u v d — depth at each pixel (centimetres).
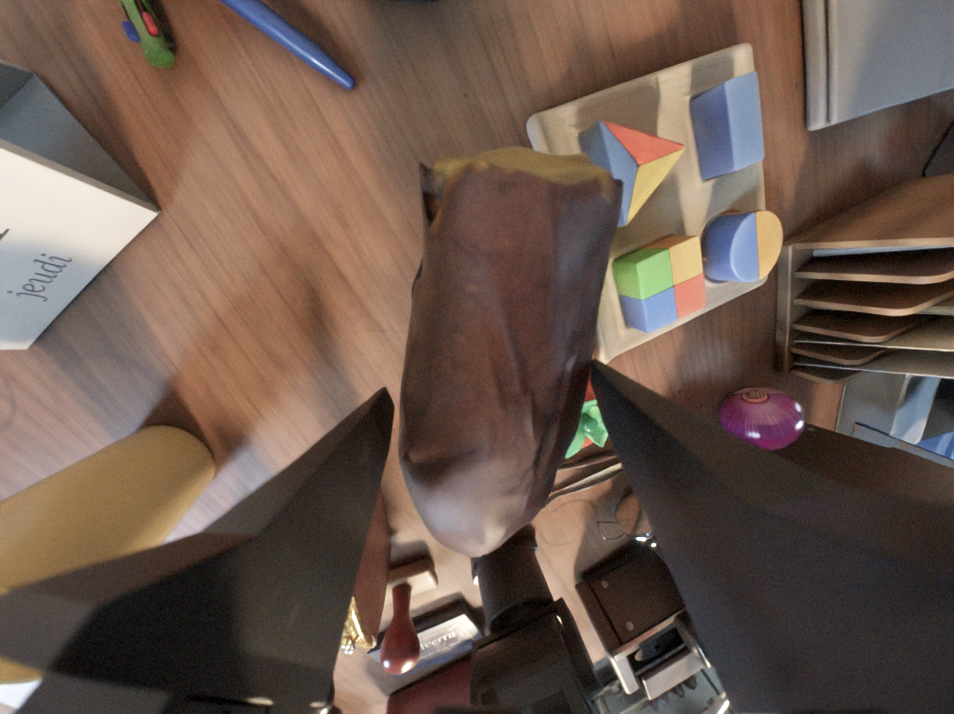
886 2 15.0
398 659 16.9
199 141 12.4
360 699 29.4
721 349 23.8
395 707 28.5
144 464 12.8
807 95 17.8
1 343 11.6
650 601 24.5
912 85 17.5
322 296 16.0
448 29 13.2
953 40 17.1
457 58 13.7
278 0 11.4
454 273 6.8
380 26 12.6
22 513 8.4
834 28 15.0
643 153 13.7
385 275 16.4
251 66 12.0
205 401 16.2
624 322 19.5
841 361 20.6
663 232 17.7
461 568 25.1
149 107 11.5
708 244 17.8
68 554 8.6
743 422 22.0
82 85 10.6
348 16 12.1
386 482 20.5
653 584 25.7
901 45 16.2
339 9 12.0
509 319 6.5
